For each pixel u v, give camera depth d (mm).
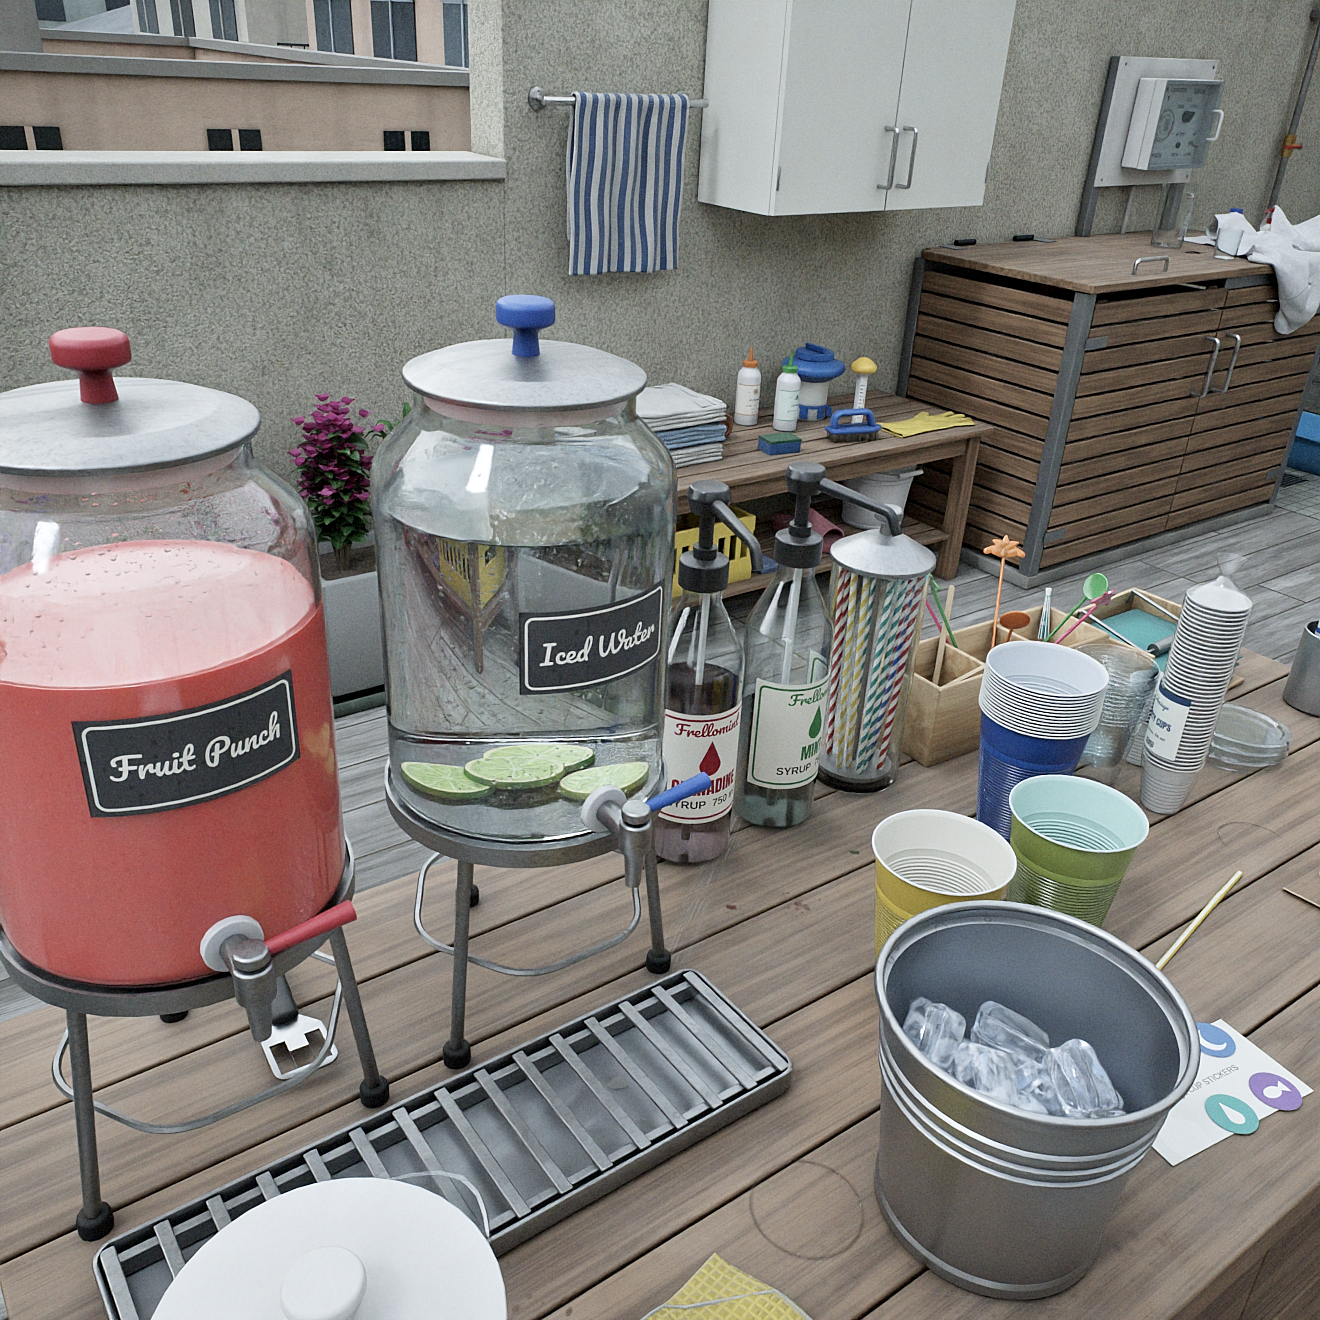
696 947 896
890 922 819
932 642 1194
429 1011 825
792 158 2733
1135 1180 730
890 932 824
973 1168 605
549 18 2576
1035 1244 627
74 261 2232
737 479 2812
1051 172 3695
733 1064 770
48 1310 627
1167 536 3795
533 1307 639
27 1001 1840
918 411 3412
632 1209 694
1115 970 684
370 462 2559
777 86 2662
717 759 938
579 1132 716
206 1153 715
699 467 2869
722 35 2765
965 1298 656
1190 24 3798
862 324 3481
